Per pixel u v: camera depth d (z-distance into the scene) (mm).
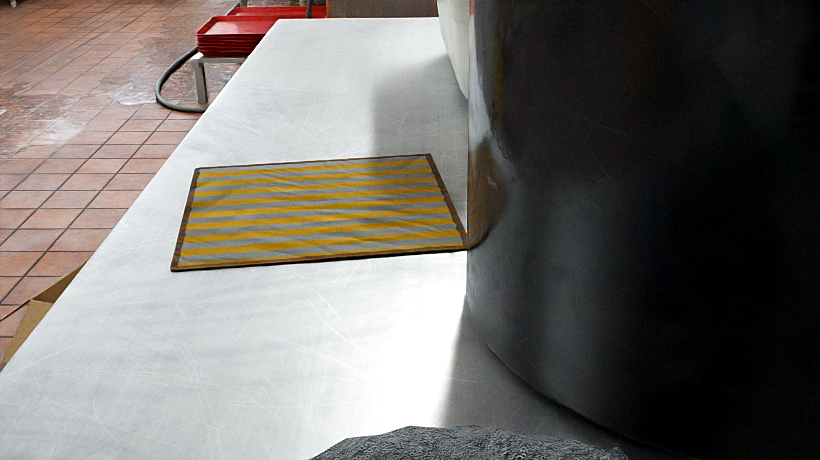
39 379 433
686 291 340
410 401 413
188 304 499
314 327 474
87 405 413
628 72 321
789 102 297
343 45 1073
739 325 336
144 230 591
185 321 482
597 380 380
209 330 473
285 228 587
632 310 356
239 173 680
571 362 388
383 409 407
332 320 481
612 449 359
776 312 329
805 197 308
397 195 636
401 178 666
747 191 314
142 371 438
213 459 377
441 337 463
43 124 3727
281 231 582
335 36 1119
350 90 893
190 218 604
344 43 1083
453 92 881
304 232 581
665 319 349
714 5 295
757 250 322
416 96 870
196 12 5905
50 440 390
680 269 338
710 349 345
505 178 395
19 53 4906
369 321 479
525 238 390
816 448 350
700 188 321
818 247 315
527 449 225
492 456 227
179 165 703
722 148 312
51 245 2648
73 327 478
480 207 430
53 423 401
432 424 397
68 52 4909
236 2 6215
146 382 430
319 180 665
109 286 520
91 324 481
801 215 311
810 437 348
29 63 4694
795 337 331
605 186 344
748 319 334
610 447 380
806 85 293
